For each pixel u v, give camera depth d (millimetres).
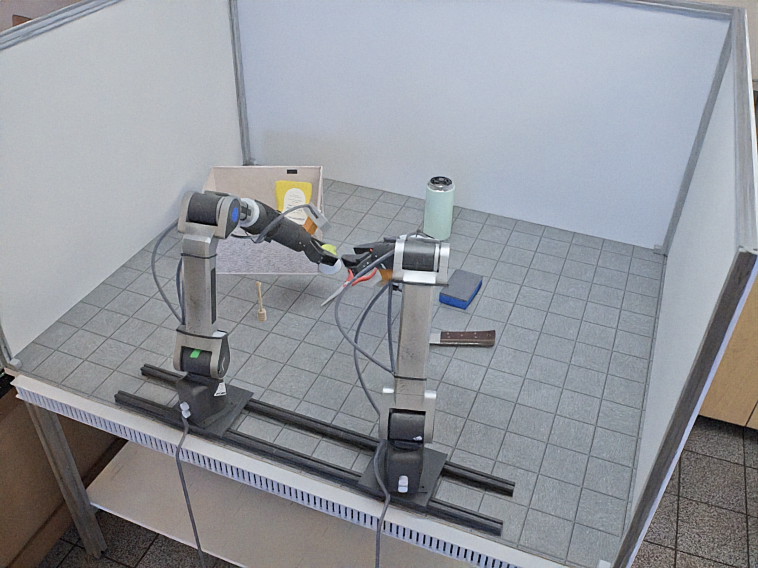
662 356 1428
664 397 1232
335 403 1476
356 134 2108
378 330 1662
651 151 1799
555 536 1229
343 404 1474
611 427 1431
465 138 1980
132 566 1995
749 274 777
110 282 1797
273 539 1812
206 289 1275
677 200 1824
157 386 1507
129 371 1542
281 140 2223
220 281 1806
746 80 1180
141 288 1778
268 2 1972
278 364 1567
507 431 1421
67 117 1547
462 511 1249
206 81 2003
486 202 2070
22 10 3056
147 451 2032
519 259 1900
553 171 1934
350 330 1661
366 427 1425
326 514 1874
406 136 2048
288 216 1853
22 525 1910
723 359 2230
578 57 1738
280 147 2240
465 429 1424
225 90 2105
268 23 2009
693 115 1709
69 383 1510
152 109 1813
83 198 1659
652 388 1456
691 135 1738
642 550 2054
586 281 1826
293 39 2008
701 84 1662
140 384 1511
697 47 1620
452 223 2039
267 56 2072
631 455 1374
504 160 1972
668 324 1471
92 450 2144
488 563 1217
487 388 1516
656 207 1878
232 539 1810
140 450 2035
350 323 1681
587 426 1433
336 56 1988
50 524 2004
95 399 1474
